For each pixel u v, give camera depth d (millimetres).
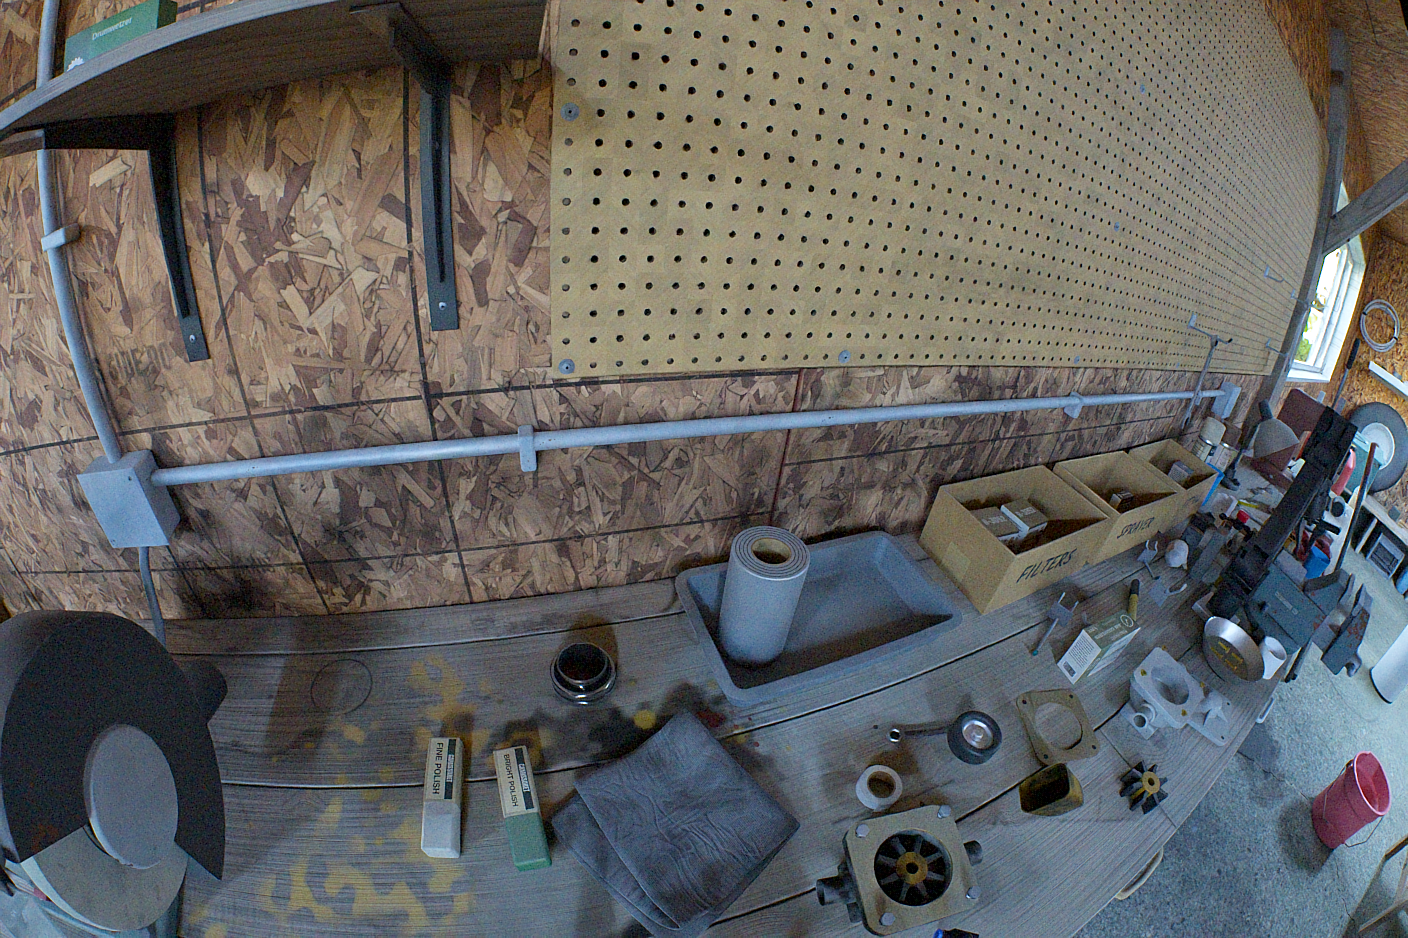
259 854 294
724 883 366
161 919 176
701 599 667
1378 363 1956
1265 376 1264
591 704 522
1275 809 795
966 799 440
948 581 736
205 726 270
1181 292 749
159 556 442
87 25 147
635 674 569
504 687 530
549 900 341
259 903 253
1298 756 925
